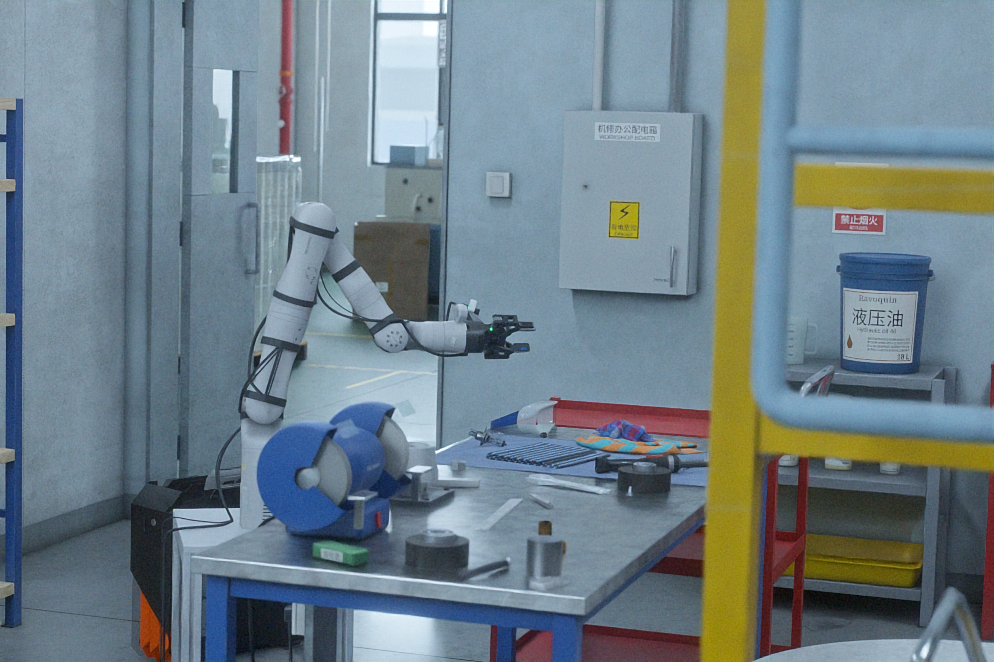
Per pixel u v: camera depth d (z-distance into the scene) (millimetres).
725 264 2069
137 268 7562
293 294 4408
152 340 7568
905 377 6298
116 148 7454
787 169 1868
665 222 6746
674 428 5221
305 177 20335
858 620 6408
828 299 6746
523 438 4721
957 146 1814
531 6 6981
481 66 7058
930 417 1843
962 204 1993
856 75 6648
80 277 7260
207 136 7851
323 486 3444
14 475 5971
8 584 5977
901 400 6700
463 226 7134
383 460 3621
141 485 7642
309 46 20190
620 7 6881
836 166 2029
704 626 2111
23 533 6987
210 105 7859
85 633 5975
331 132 20200
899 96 6610
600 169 6801
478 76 7065
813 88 6697
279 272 12505
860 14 6626
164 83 7536
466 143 7102
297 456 3438
